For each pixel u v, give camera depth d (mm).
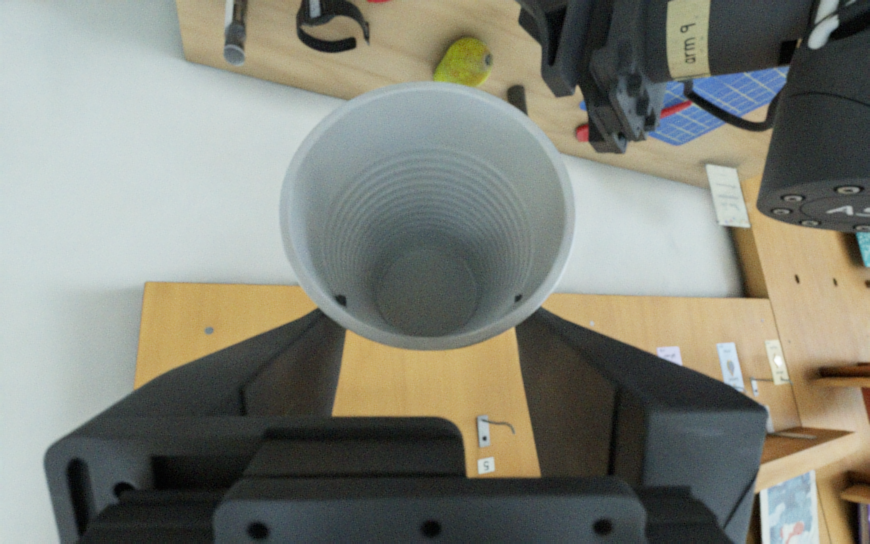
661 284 840
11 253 383
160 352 373
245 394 70
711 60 172
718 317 811
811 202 141
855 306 1143
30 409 364
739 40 160
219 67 509
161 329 377
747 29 156
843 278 1149
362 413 445
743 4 152
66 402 377
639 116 209
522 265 159
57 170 414
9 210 389
